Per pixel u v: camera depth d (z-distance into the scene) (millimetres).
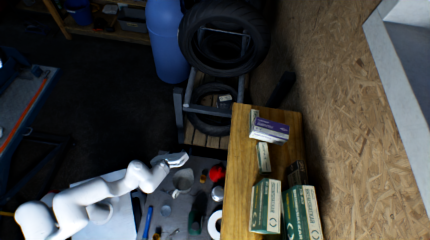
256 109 721
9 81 1705
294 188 498
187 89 1135
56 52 2851
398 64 373
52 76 1805
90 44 2975
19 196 1976
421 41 405
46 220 716
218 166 1362
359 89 468
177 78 2694
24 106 1647
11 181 2032
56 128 2332
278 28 1217
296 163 566
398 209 336
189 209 1247
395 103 367
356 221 418
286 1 1140
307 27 806
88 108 2486
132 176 886
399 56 378
